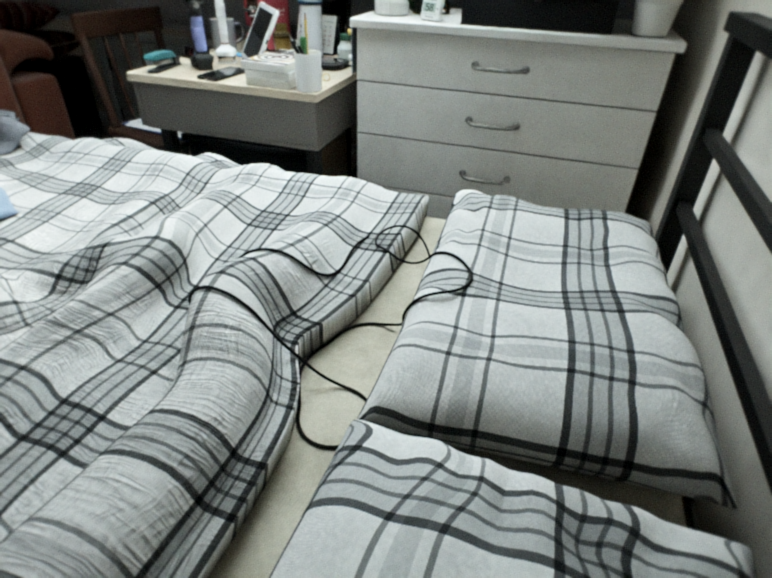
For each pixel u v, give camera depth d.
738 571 0.417
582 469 0.556
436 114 1.420
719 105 0.876
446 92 1.380
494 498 0.446
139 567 0.423
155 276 0.756
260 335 0.637
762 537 0.572
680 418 0.534
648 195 1.504
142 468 0.461
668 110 1.472
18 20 2.319
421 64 1.362
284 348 0.697
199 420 0.518
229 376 0.571
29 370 0.623
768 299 0.669
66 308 0.676
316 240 0.854
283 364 0.670
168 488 0.462
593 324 0.644
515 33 1.243
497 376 0.581
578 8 1.203
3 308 0.713
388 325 0.807
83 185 1.125
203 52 1.482
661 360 0.587
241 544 0.517
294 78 1.355
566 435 0.546
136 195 1.075
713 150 0.838
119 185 1.130
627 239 0.849
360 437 0.517
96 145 1.283
